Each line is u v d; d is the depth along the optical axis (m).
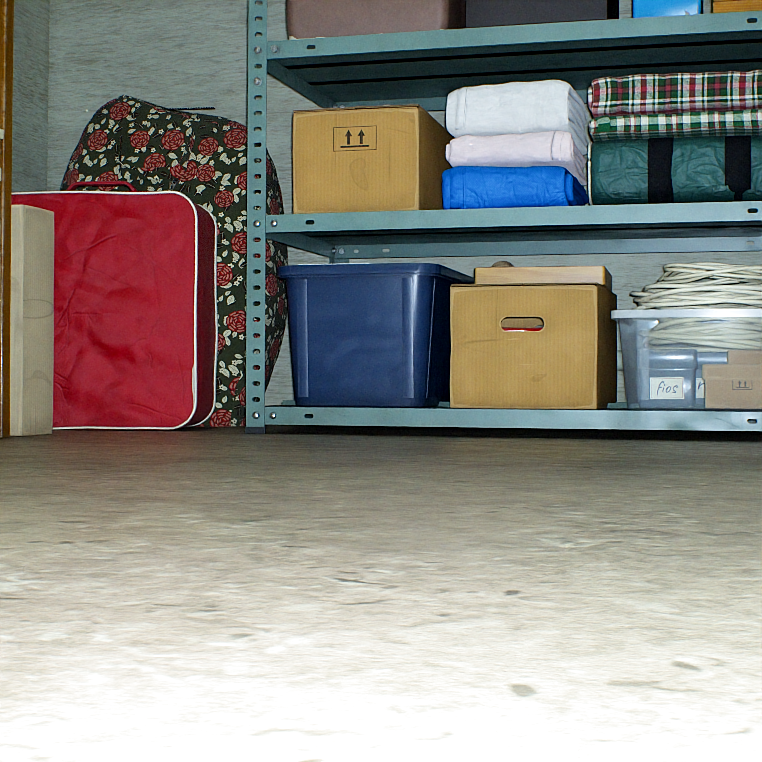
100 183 2.894
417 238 3.098
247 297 2.696
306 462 1.762
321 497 1.238
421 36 2.603
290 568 0.771
